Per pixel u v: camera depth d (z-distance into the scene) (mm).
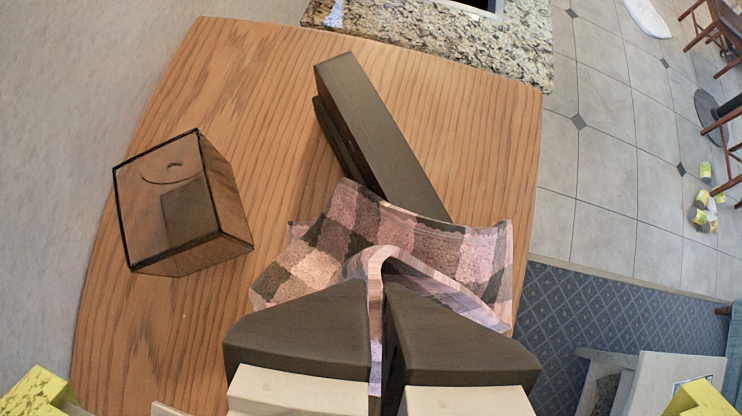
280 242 278
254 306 244
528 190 300
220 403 241
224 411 239
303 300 82
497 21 703
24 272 179
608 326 1253
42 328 199
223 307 262
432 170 299
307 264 254
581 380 1191
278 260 256
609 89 1563
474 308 185
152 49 287
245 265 272
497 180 300
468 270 190
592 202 1391
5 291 157
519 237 288
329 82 225
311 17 678
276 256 275
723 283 1321
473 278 192
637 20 1724
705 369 779
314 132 303
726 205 1449
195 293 263
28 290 184
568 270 1310
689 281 1317
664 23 1748
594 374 1066
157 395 237
